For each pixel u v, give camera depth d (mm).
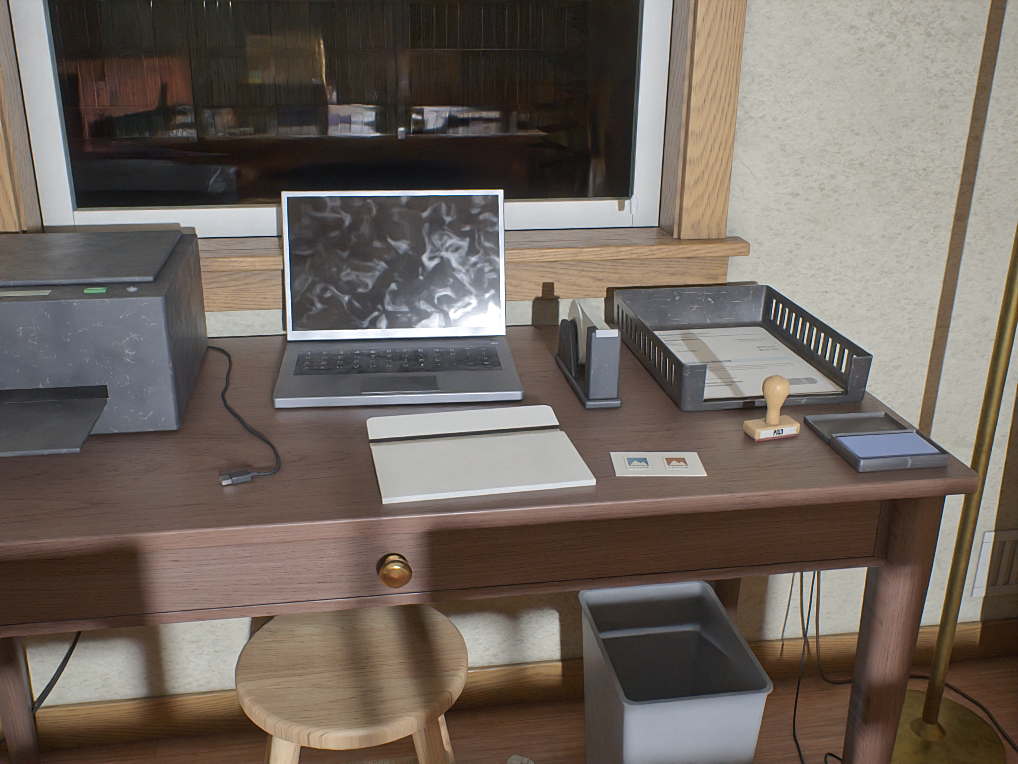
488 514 1042
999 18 1579
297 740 1165
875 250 1686
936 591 1966
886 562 1193
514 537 1101
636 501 1066
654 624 1685
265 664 1268
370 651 1299
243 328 1562
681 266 1626
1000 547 1953
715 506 1083
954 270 1723
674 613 1684
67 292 1158
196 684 1775
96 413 1137
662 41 1585
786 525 1153
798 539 1162
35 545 975
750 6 1511
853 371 1302
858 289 1707
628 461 1148
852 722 1303
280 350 1492
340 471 1120
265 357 1463
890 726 1275
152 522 1008
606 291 1621
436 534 1084
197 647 1749
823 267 1682
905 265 1705
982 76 1608
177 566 1049
